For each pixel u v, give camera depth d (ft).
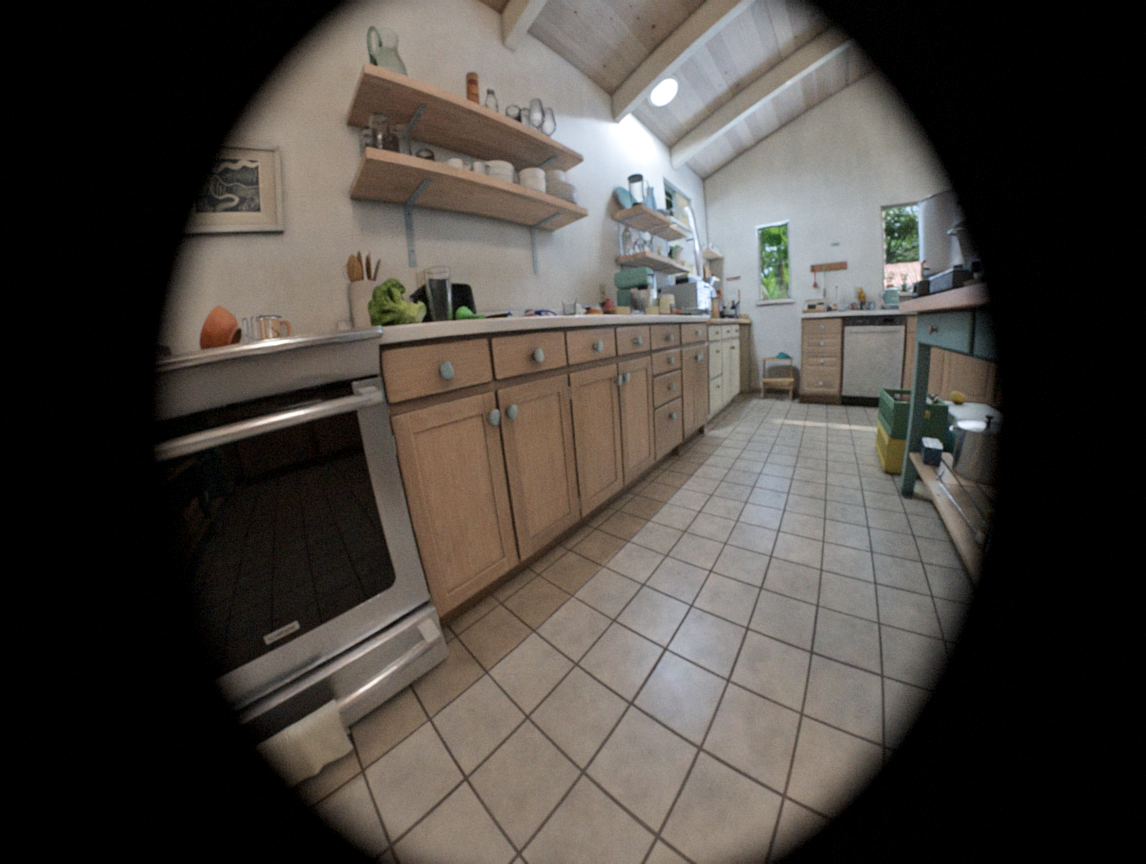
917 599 2.616
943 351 7.470
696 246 11.656
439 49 4.208
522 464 3.857
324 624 2.087
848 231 10.008
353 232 3.748
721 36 6.502
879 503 4.424
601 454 5.089
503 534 3.660
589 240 7.514
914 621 2.404
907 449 4.346
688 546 4.430
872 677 2.090
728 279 13.690
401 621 2.573
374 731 2.226
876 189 8.976
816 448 7.001
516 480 3.766
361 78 2.806
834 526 4.178
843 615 2.771
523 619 3.502
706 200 13.512
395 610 2.546
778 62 7.495
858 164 9.162
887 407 5.447
